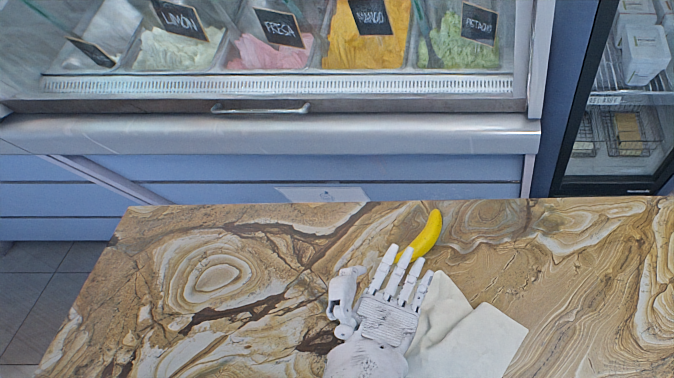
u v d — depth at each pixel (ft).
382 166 2.527
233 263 1.691
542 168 3.126
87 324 1.556
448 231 1.767
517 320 1.554
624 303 1.588
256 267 1.680
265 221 1.800
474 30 2.131
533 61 1.686
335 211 1.827
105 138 2.071
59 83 2.181
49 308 3.983
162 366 1.471
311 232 1.769
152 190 2.869
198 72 2.180
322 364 1.472
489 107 2.026
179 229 1.781
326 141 2.091
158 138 2.069
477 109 2.040
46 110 2.055
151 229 1.782
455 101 1.988
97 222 3.488
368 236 1.756
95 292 1.626
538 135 2.044
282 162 2.482
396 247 1.149
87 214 3.311
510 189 2.842
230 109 2.044
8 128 2.051
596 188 3.457
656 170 3.314
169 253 1.718
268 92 2.166
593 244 1.729
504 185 2.781
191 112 2.067
